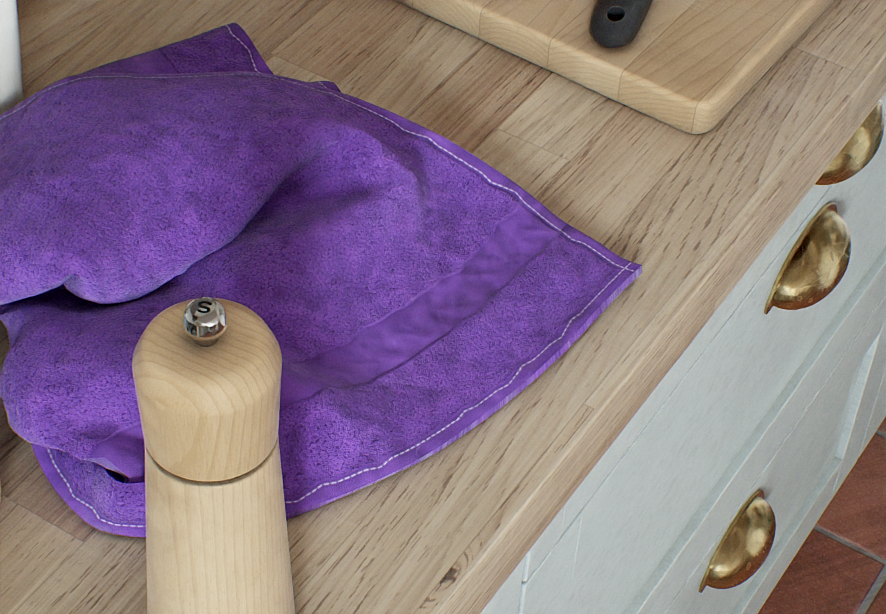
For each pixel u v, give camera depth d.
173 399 0.606
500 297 0.863
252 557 0.664
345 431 0.790
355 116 0.906
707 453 1.274
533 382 0.837
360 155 0.880
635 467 1.087
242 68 0.961
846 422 1.712
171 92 0.883
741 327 1.169
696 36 0.984
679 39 0.981
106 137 0.848
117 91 0.882
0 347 0.837
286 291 0.832
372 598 0.752
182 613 0.681
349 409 0.797
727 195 0.929
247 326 0.620
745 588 1.628
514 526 0.787
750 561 1.408
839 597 1.897
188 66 0.955
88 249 0.802
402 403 0.814
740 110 0.975
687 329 0.896
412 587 0.757
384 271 0.861
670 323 0.866
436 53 0.997
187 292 0.833
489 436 0.814
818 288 1.204
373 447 0.793
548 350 0.842
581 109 0.970
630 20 0.968
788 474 1.575
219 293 0.827
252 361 0.610
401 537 0.774
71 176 0.828
